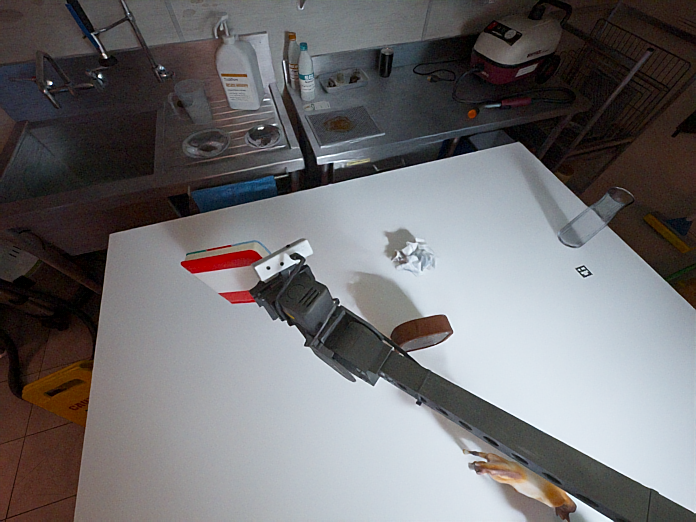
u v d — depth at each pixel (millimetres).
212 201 1136
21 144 1220
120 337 783
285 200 1052
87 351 1650
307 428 669
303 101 1396
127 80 1281
